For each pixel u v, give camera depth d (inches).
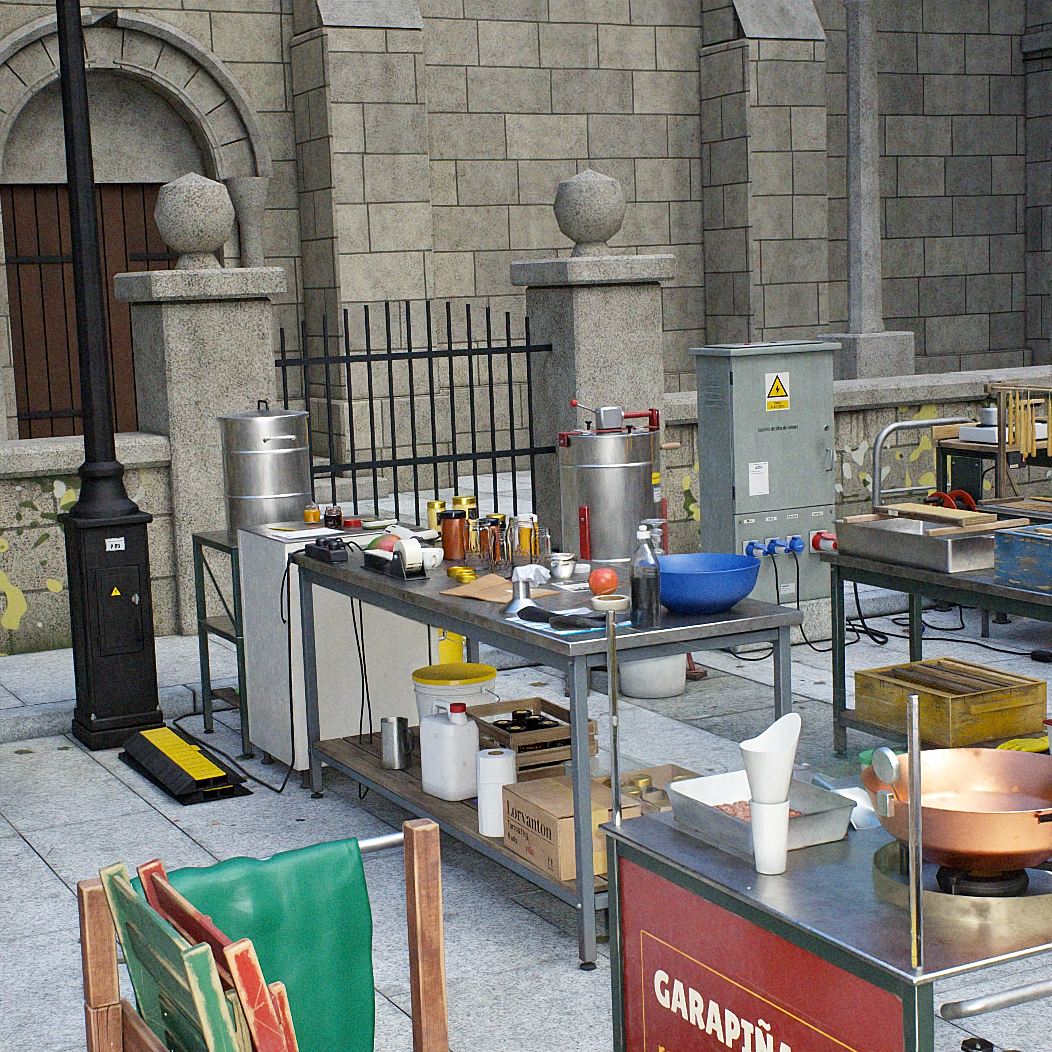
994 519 245.65
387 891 213.62
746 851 114.79
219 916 111.59
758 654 337.03
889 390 426.77
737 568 200.35
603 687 315.11
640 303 393.08
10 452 337.81
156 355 353.23
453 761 219.83
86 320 281.71
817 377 341.10
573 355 388.59
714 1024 113.04
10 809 254.26
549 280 389.85
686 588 190.56
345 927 115.15
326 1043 115.00
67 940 201.81
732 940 110.33
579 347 387.49
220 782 255.16
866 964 98.40
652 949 118.93
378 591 223.32
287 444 278.52
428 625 264.03
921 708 245.68
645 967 119.96
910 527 265.78
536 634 187.26
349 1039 115.81
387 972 188.61
